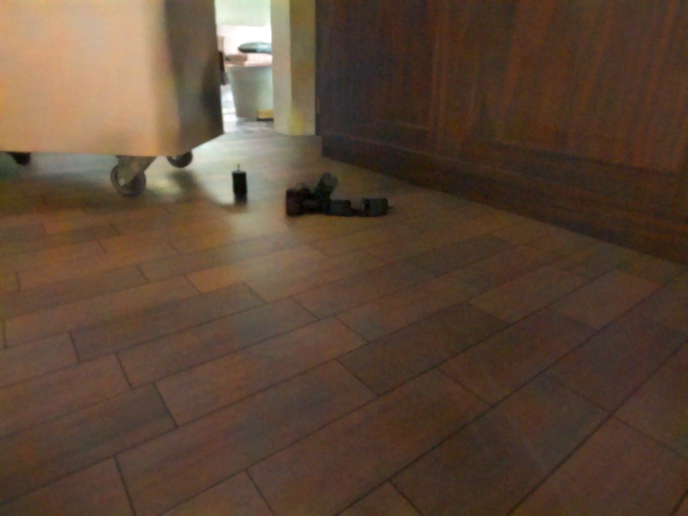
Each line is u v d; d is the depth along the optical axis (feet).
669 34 2.038
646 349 1.569
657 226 2.327
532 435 1.184
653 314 1.801
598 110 2.364
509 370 1.439
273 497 0.993
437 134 3.283
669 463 1.107
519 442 1.160
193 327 1.619
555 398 1.321
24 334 1.544
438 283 2.007
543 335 1.636
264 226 2.637
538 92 2.604
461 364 1.462
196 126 3.196
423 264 2.196
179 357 1.453
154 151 2.896
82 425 1.169
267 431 1.172
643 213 2.299
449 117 3.159
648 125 2.194
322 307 1.779
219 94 3.634
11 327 1.581
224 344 1.527
